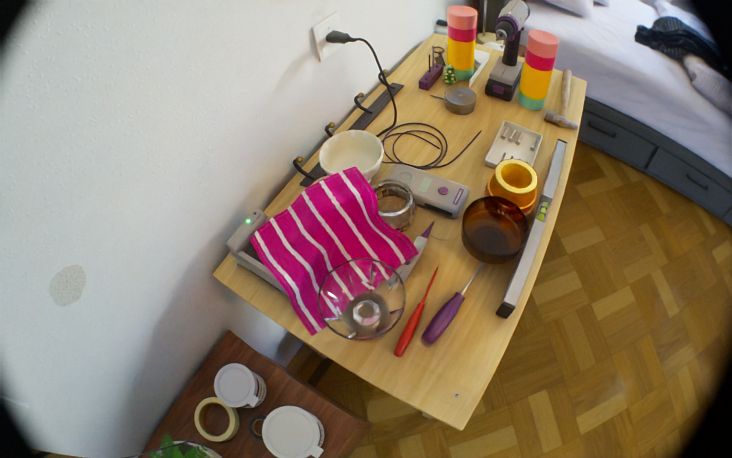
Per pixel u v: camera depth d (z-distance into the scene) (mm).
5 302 290
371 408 1166
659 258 1269
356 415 940
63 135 320
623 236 1373
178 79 446
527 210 596
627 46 1296
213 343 778
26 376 331
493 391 1132
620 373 1047
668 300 1149
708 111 1005
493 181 601
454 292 575
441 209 647
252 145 649
